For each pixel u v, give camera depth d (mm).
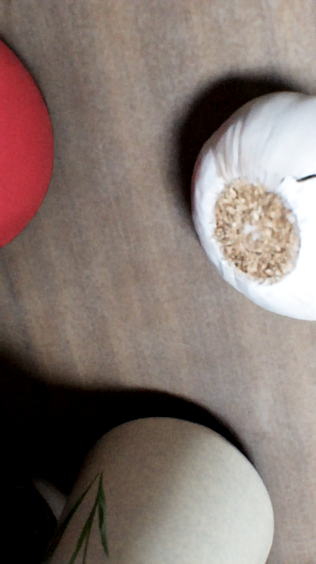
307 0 131
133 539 125
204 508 139
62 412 193
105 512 134
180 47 142
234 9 136
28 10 150
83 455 196
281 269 110
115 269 169
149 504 135
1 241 136
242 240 116
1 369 194
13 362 192
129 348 176
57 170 163
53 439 198
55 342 184
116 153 157
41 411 195
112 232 165
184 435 158
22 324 185
